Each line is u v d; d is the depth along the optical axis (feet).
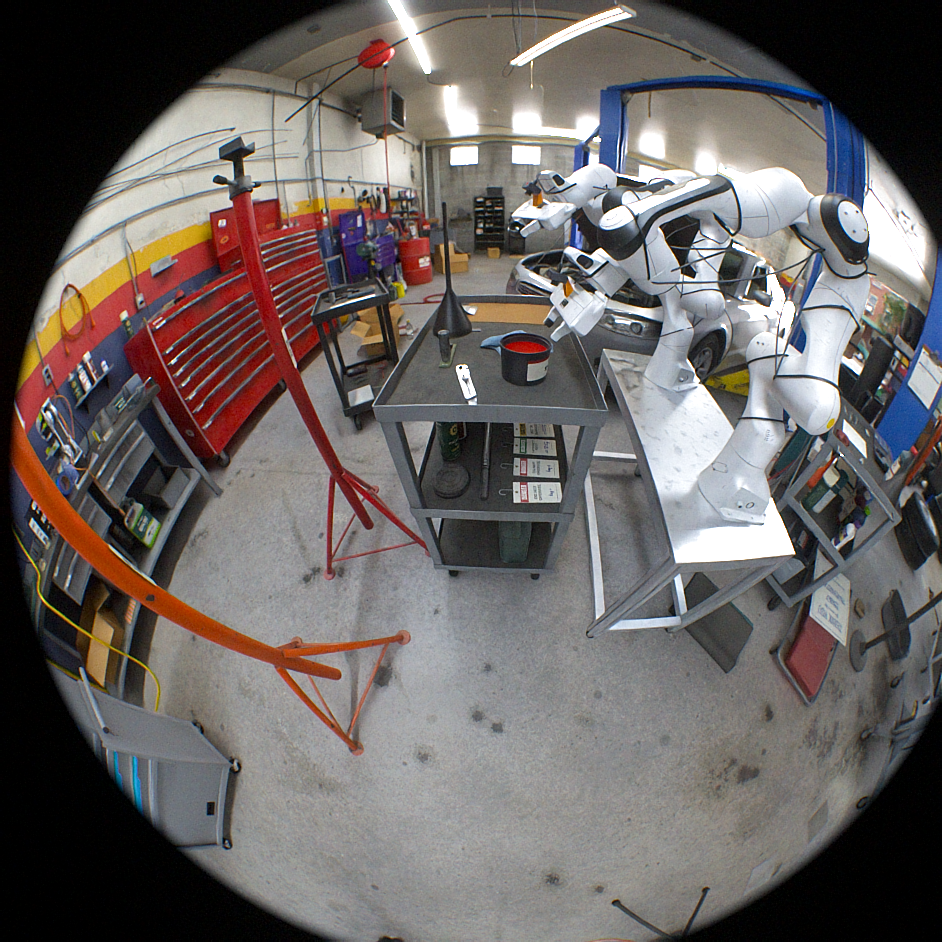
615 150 6.946
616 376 3.100
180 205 1.996
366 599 3.658
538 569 3.471
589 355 5.660
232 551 3.899
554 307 1.938
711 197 0.756
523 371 1.991
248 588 3.503
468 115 10.421
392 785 2.010
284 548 4.074
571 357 2.431
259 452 5.632
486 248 25.012
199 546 3.842
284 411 6.701
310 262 7.110
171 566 3.399
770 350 1.223
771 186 0.536
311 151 5.320
